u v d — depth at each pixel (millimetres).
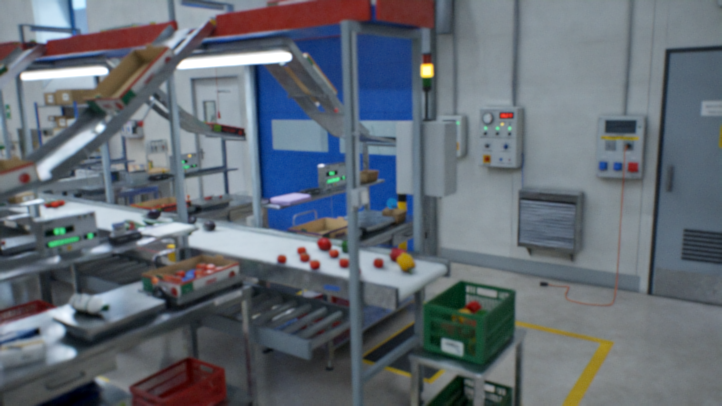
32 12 10178
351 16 2535
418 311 3244
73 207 4950
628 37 4738
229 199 5353
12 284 5757
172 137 3283
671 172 4729
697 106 4547
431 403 2777
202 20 7687
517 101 5393
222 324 3410
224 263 3150
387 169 6290
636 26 4711
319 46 6568
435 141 3043
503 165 5409
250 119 3756
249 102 3735
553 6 5060
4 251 3812
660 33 4620
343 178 4458
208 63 3428
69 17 10692
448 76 5757
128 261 4770
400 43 5953
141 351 4155
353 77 2498
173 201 5145
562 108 5166
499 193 5656
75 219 2725
